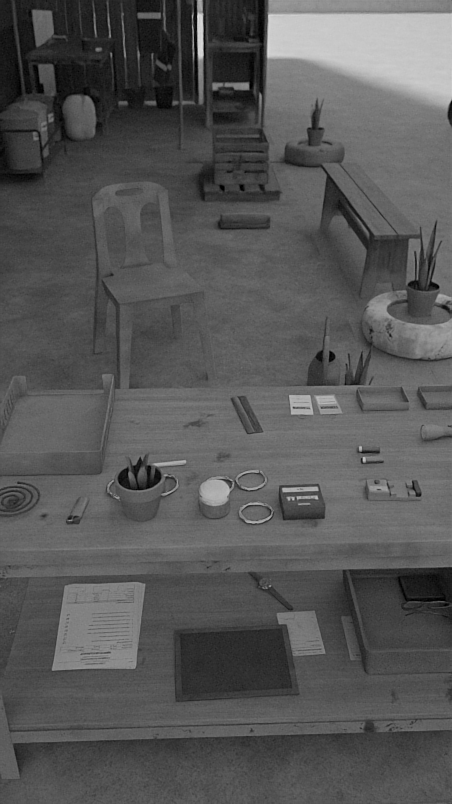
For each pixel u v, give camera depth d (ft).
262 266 15.974
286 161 23.913
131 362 12.284
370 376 11.891
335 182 16.494
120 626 6.651
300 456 5.686
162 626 6.660
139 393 6.485
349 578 6.704
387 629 6.614
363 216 14.410
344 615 6.772
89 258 16.374
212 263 16.123
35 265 16.013
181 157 24.216
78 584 7.091
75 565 4.972
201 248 16.923
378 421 6.106
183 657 6.336
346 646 6.472
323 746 6.390
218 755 6.318
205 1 26.033
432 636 6.549
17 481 5.328
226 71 31.850
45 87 33.201
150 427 6.027
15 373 11.964
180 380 11.776
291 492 5.151
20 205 19.718
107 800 5.985
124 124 28.694
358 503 5.207
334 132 27.649
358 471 5.524
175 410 6.248
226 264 16.073
